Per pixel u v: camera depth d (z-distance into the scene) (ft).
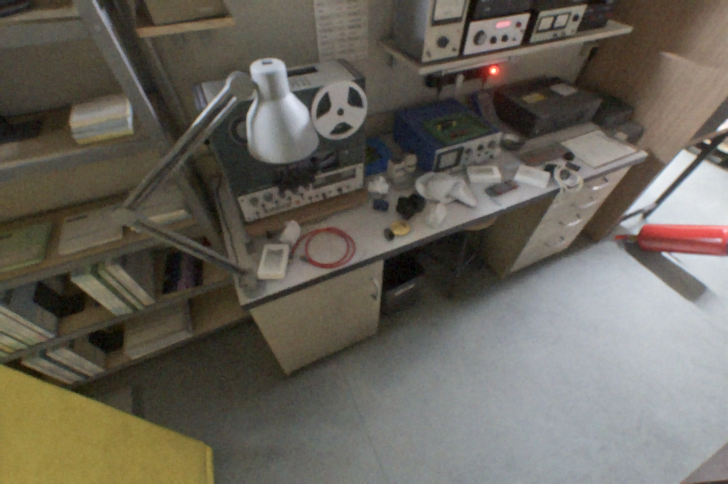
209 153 4.245
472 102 5.235
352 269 3.526
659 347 5.551
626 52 5.498
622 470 4.400
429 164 4.270
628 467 4.422
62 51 2.974
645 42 5.221
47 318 3.986
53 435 2.140
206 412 4.852
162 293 4.441
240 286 3.150
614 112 5.449
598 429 4.725
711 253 5.948
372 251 3.576
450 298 6.163
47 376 4.811
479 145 4.301
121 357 5.005
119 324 5.371
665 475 4.365
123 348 5.100
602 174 4.629
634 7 5.205
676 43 4.887
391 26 4.107
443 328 5.767
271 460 4.458
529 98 5.118
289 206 3.730
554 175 4.389
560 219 5.388
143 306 4.267
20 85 3.012
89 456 2.380
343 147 3.486
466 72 5.021
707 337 5.676
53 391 2.236
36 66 2.969
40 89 3.092
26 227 3.630
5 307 3.454
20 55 2.876
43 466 2.011
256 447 4.558
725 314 5.976
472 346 5.549
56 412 2.212
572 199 5.011
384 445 4.581
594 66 6.020
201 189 4.170
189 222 3.770
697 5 4.559
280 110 1.939
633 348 5.538
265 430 4.698
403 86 4.803
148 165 4.018
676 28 4.833
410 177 4.432
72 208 3.919
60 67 3.044
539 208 5.011
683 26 4.757
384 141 5.052
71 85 3.169
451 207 4.055
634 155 4.827
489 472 4.379
